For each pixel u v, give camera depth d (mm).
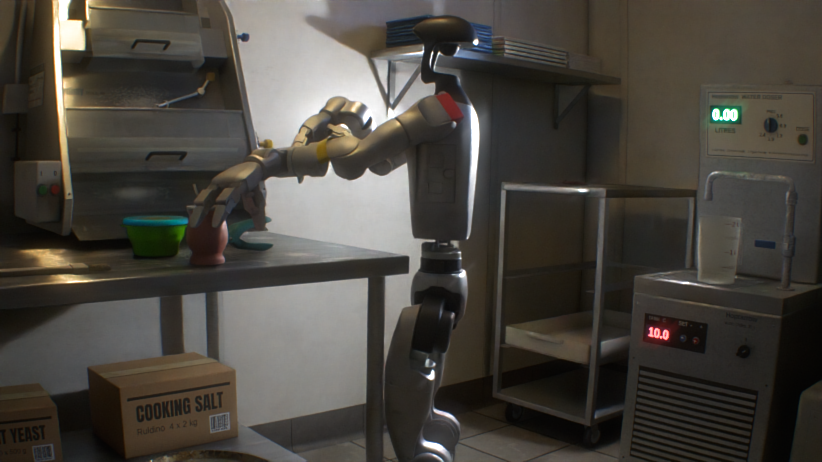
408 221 2907
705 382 2168
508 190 2914
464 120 1604
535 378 3479
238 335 2491
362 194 2758
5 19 1870
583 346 2700
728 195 2430
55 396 2090
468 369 3193
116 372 2017
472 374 3212
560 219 3476
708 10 3010
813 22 2654
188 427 2042
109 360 2201
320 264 1573
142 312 2263
